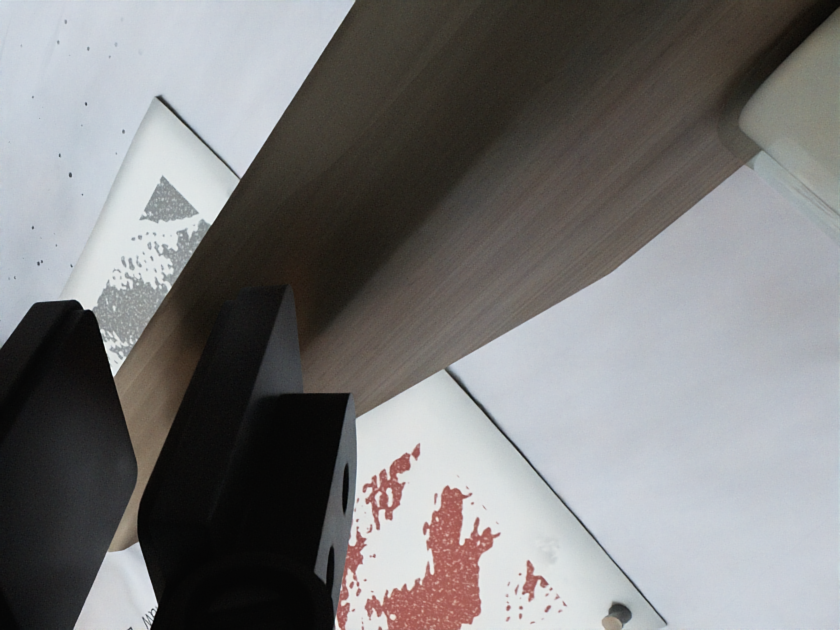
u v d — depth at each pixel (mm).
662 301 286
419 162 81
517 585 368
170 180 438
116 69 444
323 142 88
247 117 391
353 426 85
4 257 590
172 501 64
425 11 75
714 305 275
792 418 269
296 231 95
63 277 546
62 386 91
